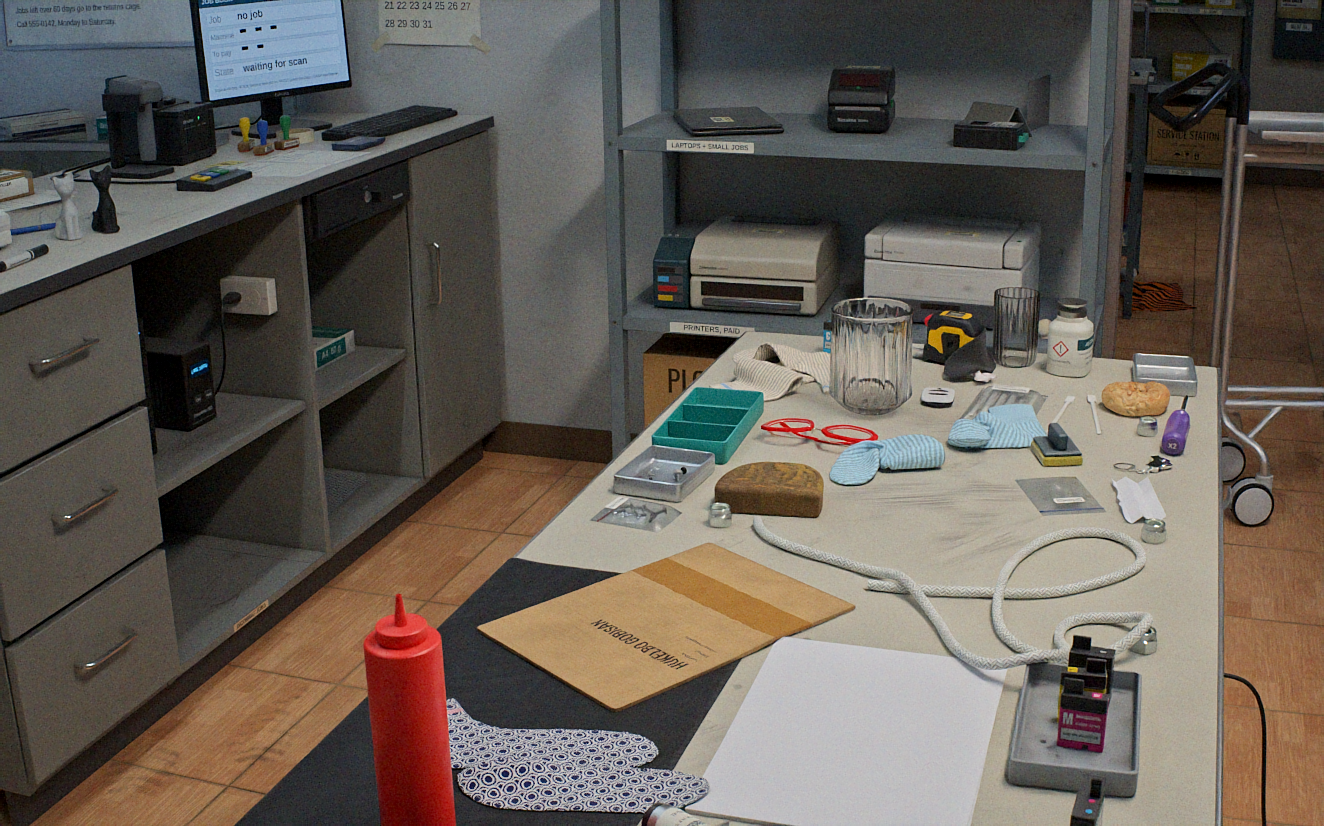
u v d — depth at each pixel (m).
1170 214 7.259
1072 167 3.204
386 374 3.828
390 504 3.733
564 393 4.241
